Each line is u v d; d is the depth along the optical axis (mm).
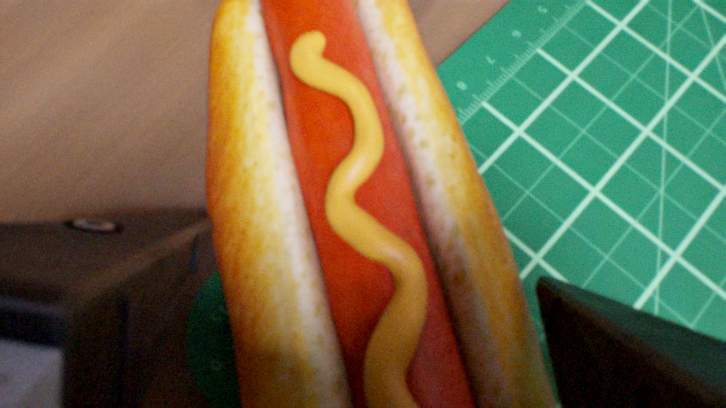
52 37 176
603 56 179
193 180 161
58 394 55
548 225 157
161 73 173
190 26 180
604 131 169
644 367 74
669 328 89
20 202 156
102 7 181
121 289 67
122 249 75
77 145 163
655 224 159
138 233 87
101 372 65
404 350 94
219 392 138
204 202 159
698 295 152
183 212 157
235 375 139
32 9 179
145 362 82
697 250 157
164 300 90
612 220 159
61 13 179
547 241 156
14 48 174
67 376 56
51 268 61
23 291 54
